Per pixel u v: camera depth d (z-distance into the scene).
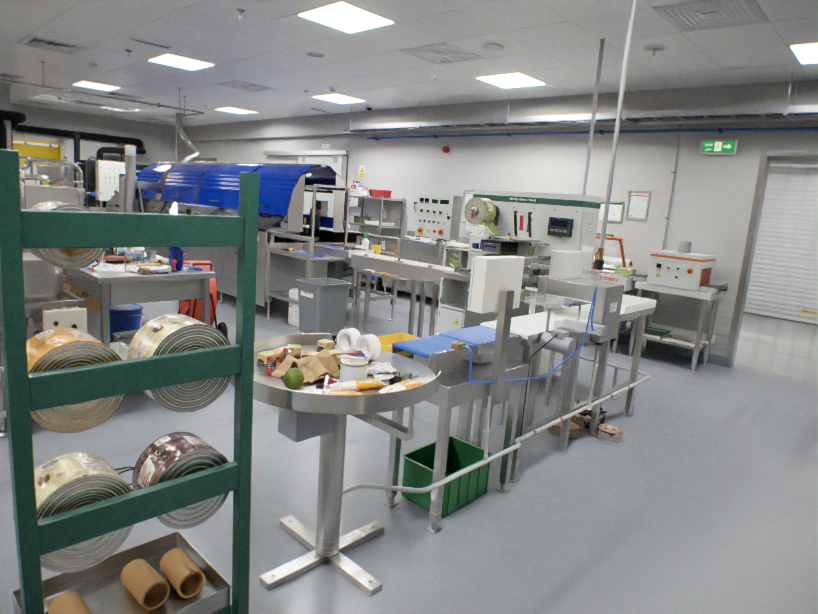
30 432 1.202
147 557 1.905
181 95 8.857
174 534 1.966
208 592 1.776
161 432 3.271
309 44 5.289
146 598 1.709
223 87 7.898
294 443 3.275
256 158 11.742
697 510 2.841
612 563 2.354
